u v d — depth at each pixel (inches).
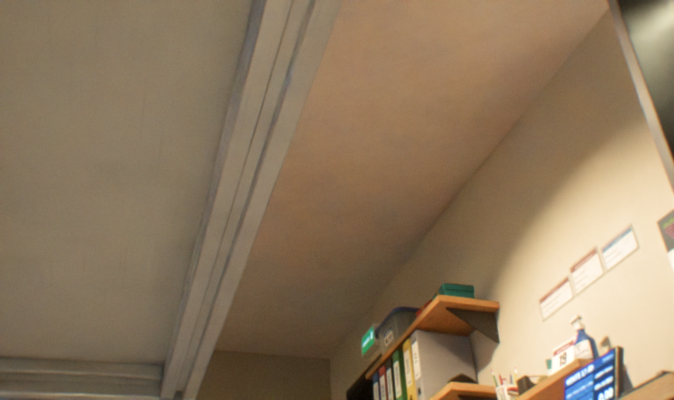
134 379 36.52
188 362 33.46
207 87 20.47
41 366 35.38
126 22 18.50
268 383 198.32
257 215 22.90
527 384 98.76
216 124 21.79
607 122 100.22
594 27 106.54
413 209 144.92
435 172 134.83
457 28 105.97
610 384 76.53
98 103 20.91
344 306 180.04
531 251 113.45
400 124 123.12
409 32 106.21
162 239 27.08
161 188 24.41
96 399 35.68
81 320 32.39
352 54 109.37
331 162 131.23
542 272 109.82
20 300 30.59
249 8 18.21
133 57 19.48
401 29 105.68
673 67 59.14
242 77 18.34
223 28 18.72
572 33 107.81
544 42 109.00
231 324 186.29
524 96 118.53
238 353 200.36
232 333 190.82
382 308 172.26
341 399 192.48
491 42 108.50
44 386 34.93
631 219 92.84
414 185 138.06
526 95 118.35
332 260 160.88
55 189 24.27
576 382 83.10
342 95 116.69
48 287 29.78
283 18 16.32
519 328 113.84
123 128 21.83
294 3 16.47
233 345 197.18
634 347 89.43
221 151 21.88
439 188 139.16
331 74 112.70
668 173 53.22
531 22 105.69
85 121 21.53
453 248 139.81
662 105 56.12
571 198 105.43
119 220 25.93
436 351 123.97
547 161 112.74
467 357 125.55
